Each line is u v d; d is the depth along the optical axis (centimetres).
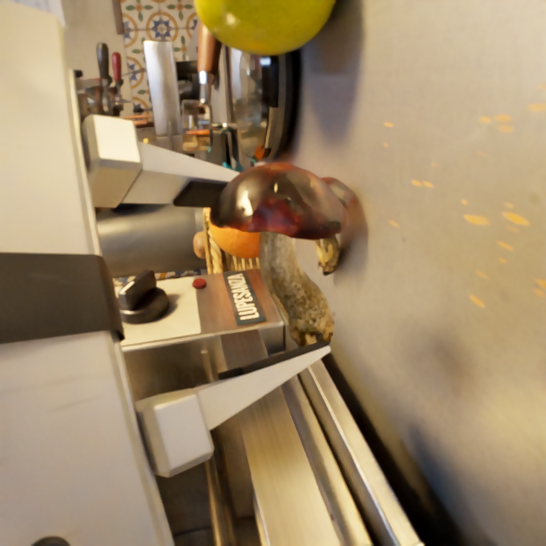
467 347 11.4
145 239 63.8
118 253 63.4
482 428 11.1
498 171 9.2
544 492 8.8
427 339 13.6
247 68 25.4
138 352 21.9
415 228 13.4
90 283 5.3
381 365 17.7
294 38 15.4
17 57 5.8
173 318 24.3
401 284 14.9
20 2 143.4
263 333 23.8
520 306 9.1
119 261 64.3
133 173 7.9
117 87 113.7
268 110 23.2
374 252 16.8
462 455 12.2
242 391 7.9
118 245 63.0
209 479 16.7
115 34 160.6
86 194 7.1
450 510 13.2
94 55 162.5
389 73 13.2
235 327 23.5
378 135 14.8
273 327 23.8
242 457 30.0
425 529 15.1
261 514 12.9
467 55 9.4
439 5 9.9
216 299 26.4
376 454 19.5
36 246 5.1
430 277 12.9
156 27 163.9
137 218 64.1
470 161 10.1
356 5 14.4
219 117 66.3
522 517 9.6
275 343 24.5
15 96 5.5
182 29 167.4
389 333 16.5
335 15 16.4
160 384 23.6
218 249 35.6
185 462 6.2
